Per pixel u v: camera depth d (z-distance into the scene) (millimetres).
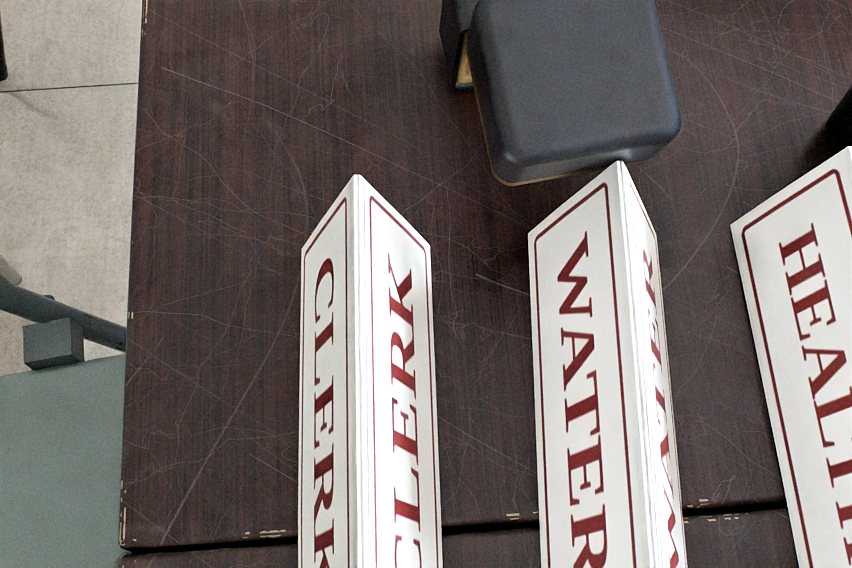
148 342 460
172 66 517
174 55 520
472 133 503
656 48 401
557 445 424
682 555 411
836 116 486
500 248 479
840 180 419
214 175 493
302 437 435
